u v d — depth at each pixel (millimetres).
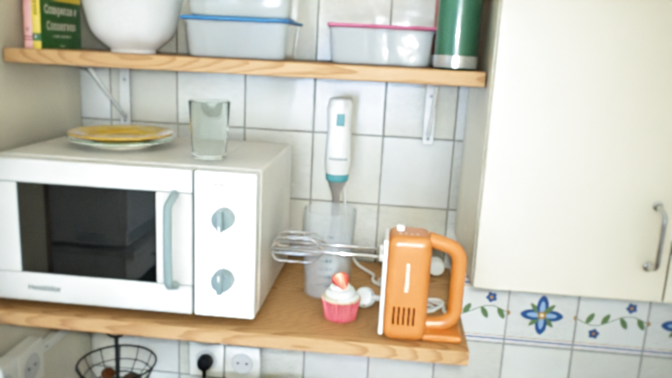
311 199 1376
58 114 1284
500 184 992
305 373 1466
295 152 1356
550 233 1001
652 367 1381
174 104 1359
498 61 952
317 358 1455
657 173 965
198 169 993
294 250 1008
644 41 926
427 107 1297
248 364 1457
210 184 986
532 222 1000
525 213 998
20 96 1149
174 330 1025
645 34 924
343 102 1205
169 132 1185
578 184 980
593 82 945
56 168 1006
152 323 1029
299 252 1040
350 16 1283
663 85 937
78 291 1049
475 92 1158
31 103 1186
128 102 1357
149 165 1006
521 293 1374
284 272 1293
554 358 1398
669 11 914
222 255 1010
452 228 1357
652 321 1358
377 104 1316
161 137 1131
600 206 984
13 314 1048
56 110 1275
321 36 1297
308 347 1008
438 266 1304
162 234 1012
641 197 975
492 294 1380
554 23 933
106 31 1124
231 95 1342
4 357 1141
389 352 996
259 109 1343
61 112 1295
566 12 928
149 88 1357
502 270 1022
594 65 940
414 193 1349
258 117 1347
